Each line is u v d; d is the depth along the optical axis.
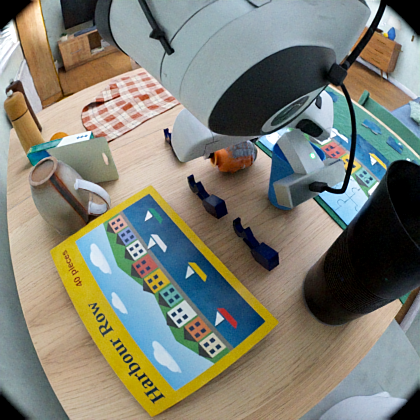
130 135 0.475
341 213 0.364
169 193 0.389
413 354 0.257
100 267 0.272
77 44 2.326
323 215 0.368
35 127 0.399
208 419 0.210
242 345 0.227
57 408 0.302
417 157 0.470
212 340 0.230
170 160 0.429
